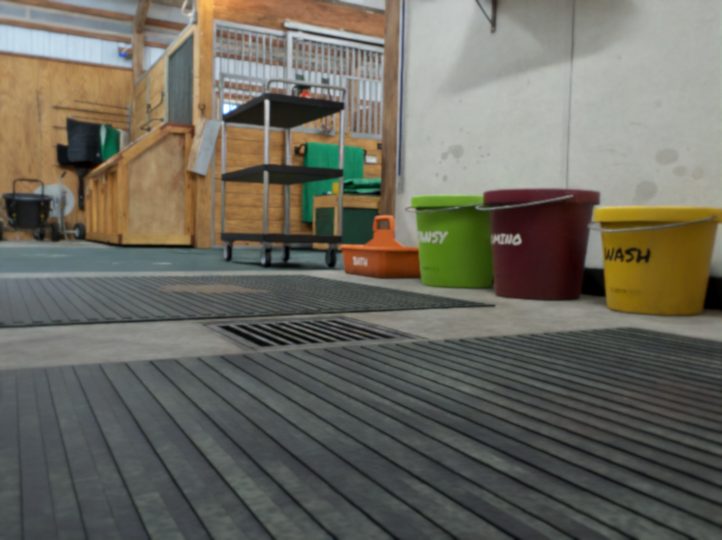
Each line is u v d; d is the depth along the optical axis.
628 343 1.121
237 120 3.828
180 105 7.256
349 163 7.032
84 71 9.299
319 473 0.479
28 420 0.594
